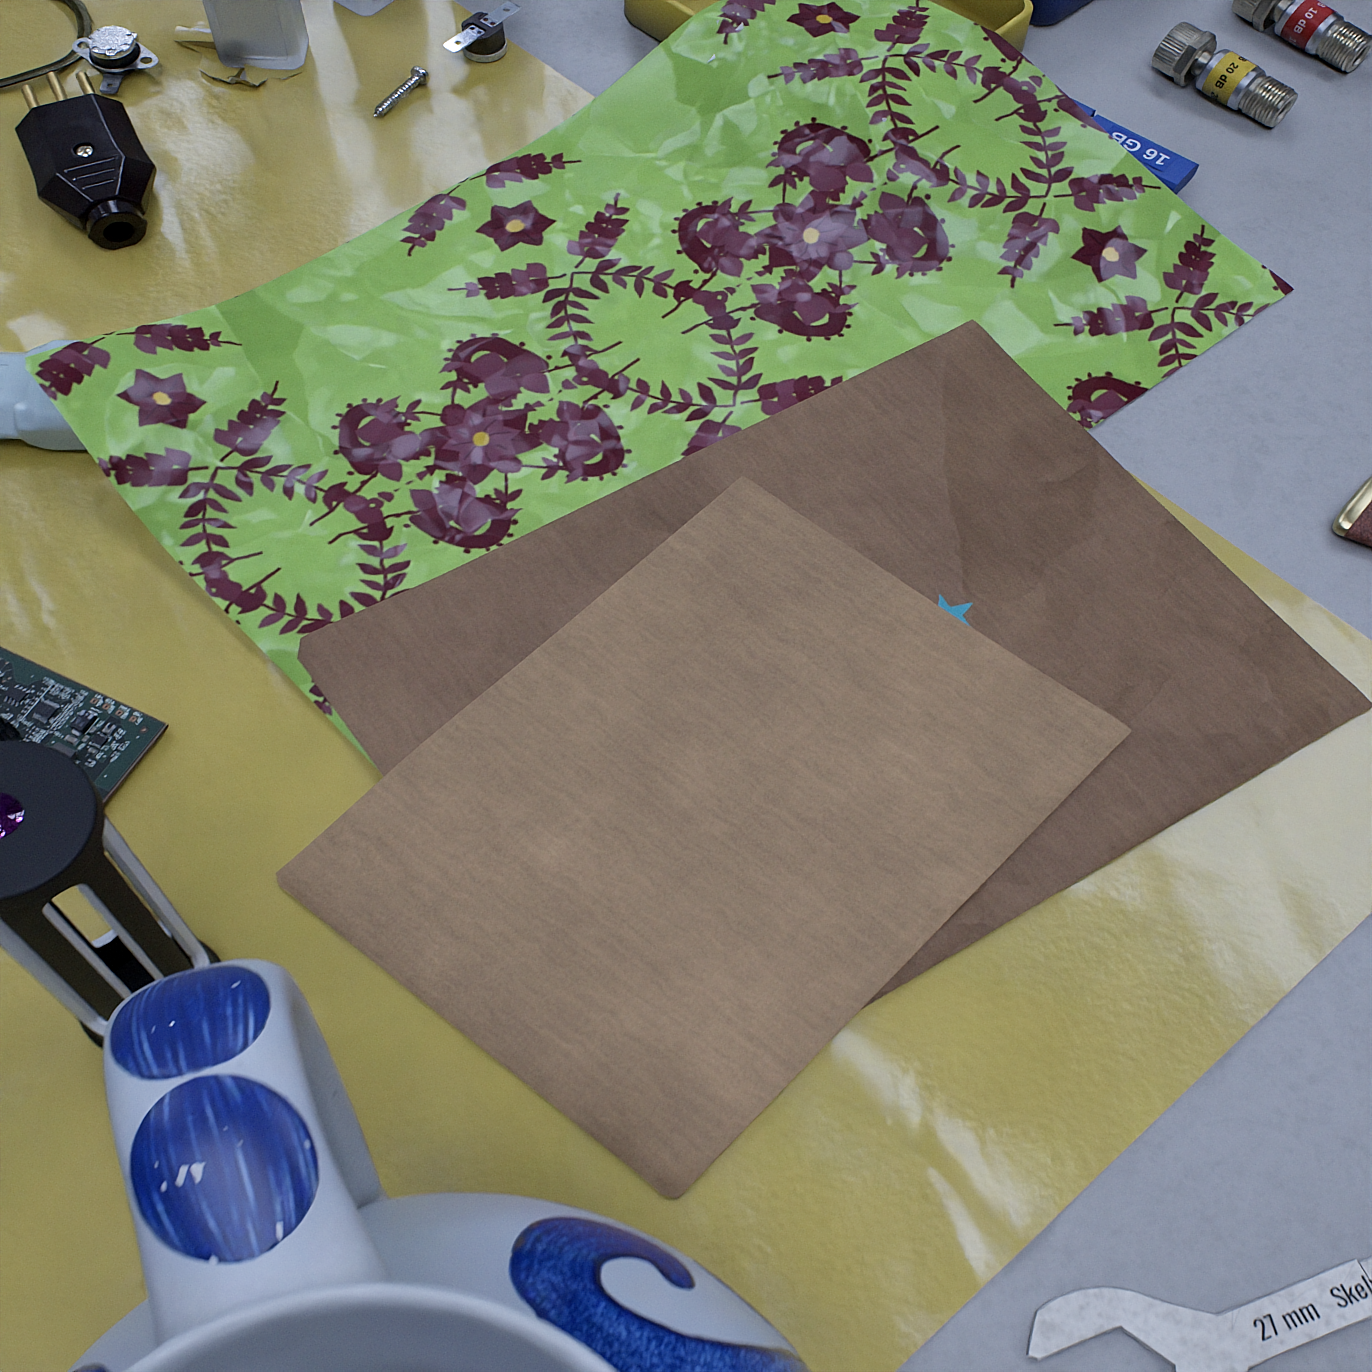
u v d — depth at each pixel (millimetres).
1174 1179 467
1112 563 557
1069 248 612
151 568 550
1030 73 634
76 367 557
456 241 616
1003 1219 458
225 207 624
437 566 552
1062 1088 477
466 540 557
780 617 542
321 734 524
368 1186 331
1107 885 505
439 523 560
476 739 517
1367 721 533
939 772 519
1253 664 541
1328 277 618
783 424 578
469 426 578
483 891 497
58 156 608
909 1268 454
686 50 637
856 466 571
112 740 516
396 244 614
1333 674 539
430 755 515
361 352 592
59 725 518
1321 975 495
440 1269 292
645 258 614
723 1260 454
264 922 496
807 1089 474
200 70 655
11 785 361
